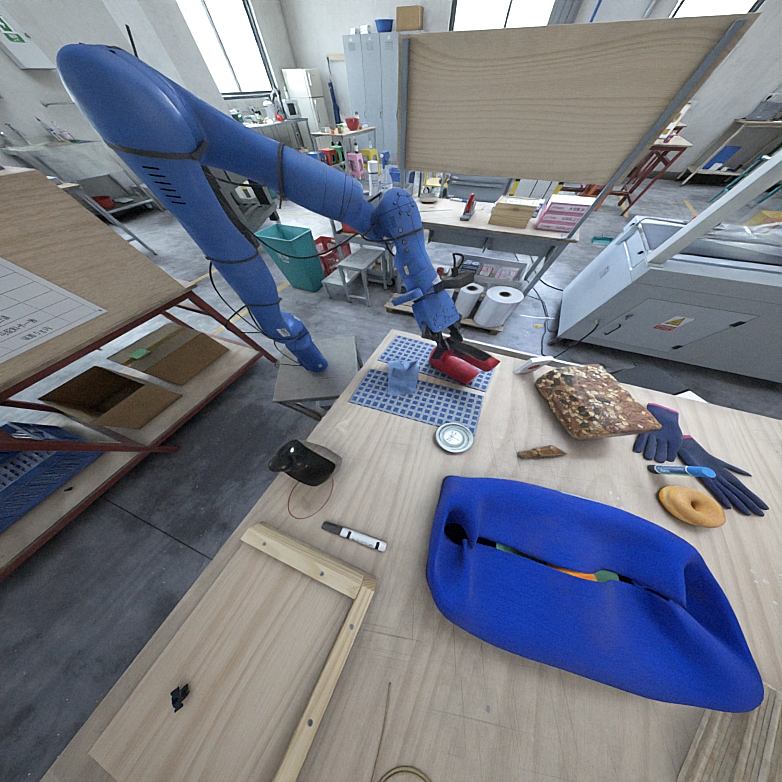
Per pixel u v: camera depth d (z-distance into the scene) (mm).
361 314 1886
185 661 317
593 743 283
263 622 340
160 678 309
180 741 279
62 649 784
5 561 794
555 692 307
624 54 679
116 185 3184
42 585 885
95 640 796
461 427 522
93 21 2534
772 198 3157
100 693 727
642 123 780
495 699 304
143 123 204
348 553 399
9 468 974
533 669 319
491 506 368
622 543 342
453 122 928
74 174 2608
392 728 291
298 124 4909
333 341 941
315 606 349
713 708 239
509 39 719
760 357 1190
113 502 1058
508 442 517
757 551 395
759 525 418
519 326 1776
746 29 595
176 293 851
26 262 551
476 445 514
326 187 287
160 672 312
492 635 271
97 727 294
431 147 1024
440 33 750
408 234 343
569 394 483
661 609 289
